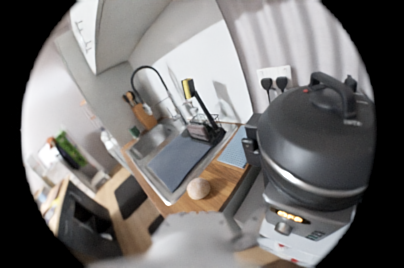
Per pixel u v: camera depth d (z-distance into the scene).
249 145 0.298
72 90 1.979
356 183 0.077
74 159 1.868
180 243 0.062
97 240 0.772
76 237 0.567
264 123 0.219
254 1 0.248
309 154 0.126
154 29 0.526
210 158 0.478
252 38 0.327
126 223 1.331
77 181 1.866
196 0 0.317
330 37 0.174
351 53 0.153
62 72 1.727
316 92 0.170
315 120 0.145
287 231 0.188
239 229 0.505
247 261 0.648
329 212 0.118
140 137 0.994
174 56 0.581
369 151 0.070
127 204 1.608
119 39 0.480
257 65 0.383
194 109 0.562
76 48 0.621
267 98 0.435
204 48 0.450
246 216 0.341
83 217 1.011
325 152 0.111
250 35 0.325
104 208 1.438
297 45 0.261
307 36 0.221
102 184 2.355
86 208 1.057
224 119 0.659
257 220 0.129
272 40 0.299
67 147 1.879
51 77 1.566
